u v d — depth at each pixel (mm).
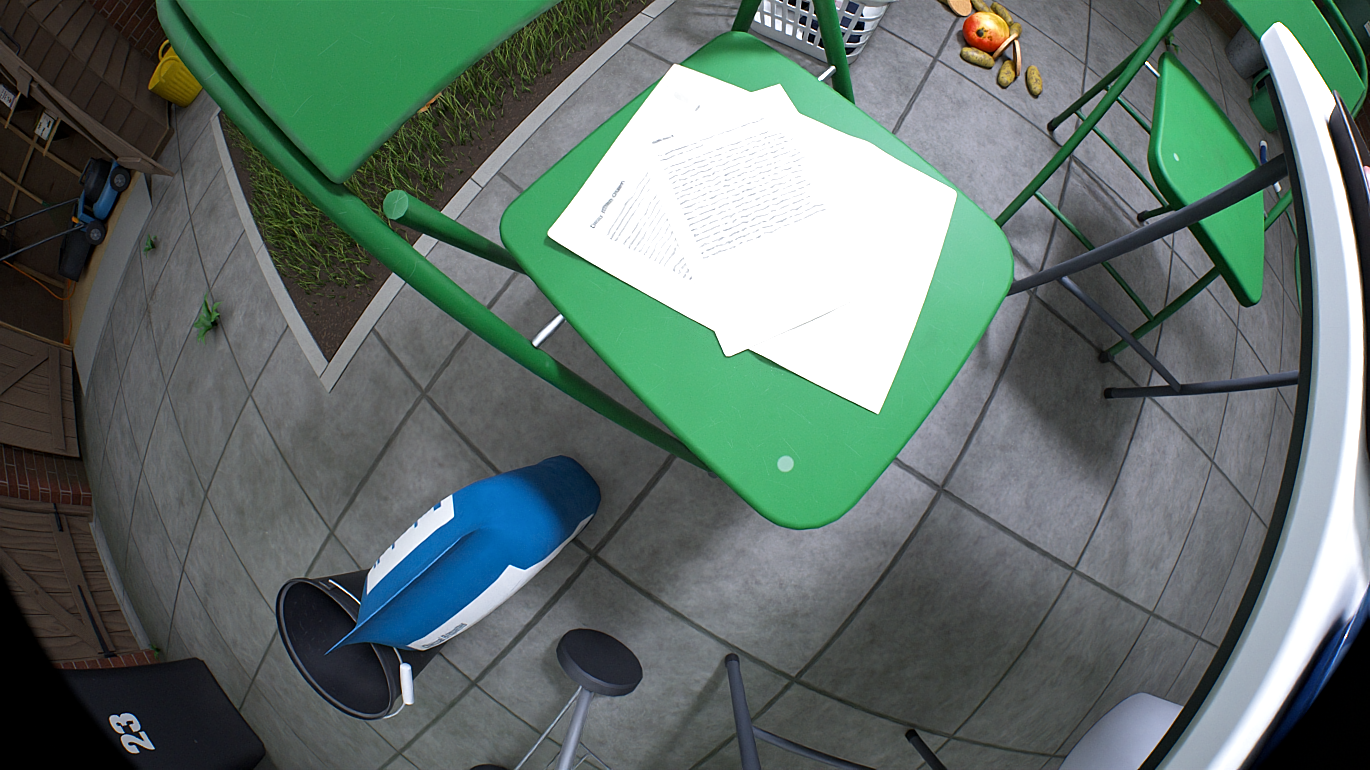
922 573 596
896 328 316
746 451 292
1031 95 933
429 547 351
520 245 352
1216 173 354
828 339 316
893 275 330
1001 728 418
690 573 625
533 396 738
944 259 334
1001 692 463
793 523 273
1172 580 465
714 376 312
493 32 211
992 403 694
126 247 912
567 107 947
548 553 433
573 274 342
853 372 307
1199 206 266
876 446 288
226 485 640
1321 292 66
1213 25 1168
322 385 744
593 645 529
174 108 1199
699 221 351
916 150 879
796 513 275
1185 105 396
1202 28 1138
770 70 404
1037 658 480
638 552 640
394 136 946
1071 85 949
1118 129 898
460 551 324
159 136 1044
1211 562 441
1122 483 596
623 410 443
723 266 338
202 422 696
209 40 112
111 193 906
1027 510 613
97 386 696
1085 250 784
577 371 752
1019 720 417
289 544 607
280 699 409
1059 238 797
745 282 333
